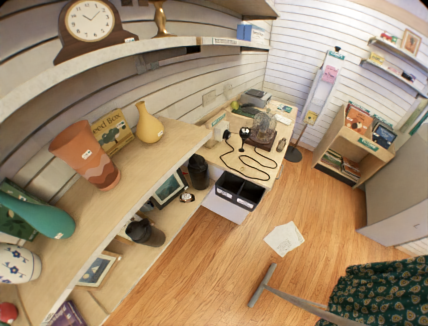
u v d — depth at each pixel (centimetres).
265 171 63.1
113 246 51.0
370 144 94.6
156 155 40.4
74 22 7.7
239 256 109.9
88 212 28.1
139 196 31.7
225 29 53.0
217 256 110.6
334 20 52.4
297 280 89.6
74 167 21.9
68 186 32.5
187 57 48.8
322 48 83.8
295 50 102.4
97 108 31.8
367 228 94.2
